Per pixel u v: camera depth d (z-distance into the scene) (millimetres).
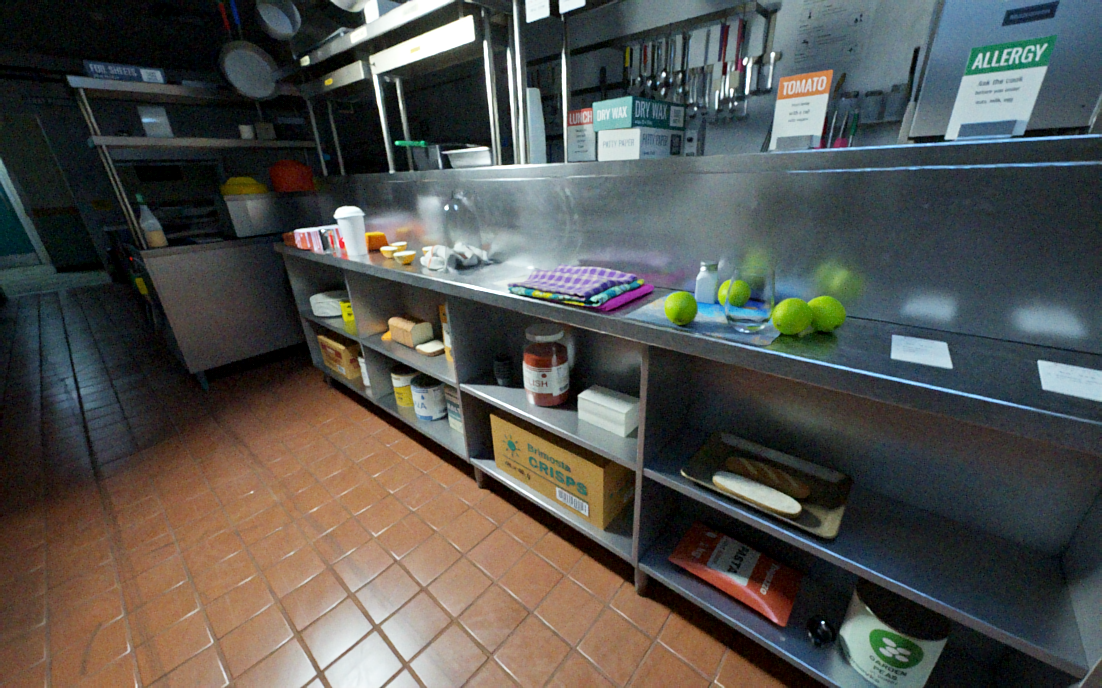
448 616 1263
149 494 1814
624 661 1130
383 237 1966
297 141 2730
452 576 1388
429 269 1511
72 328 4034
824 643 950
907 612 872
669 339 873
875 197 810
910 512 911
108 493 1831
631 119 1061
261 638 1223
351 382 2345
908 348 734
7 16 3946
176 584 1399
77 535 1614
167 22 4241
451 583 1365
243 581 1400
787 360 733
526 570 1399
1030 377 626
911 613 870
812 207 881
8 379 2987
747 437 1135
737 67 2873
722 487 975
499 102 4714
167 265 2395
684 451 1134
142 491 1833
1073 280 681
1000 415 573
